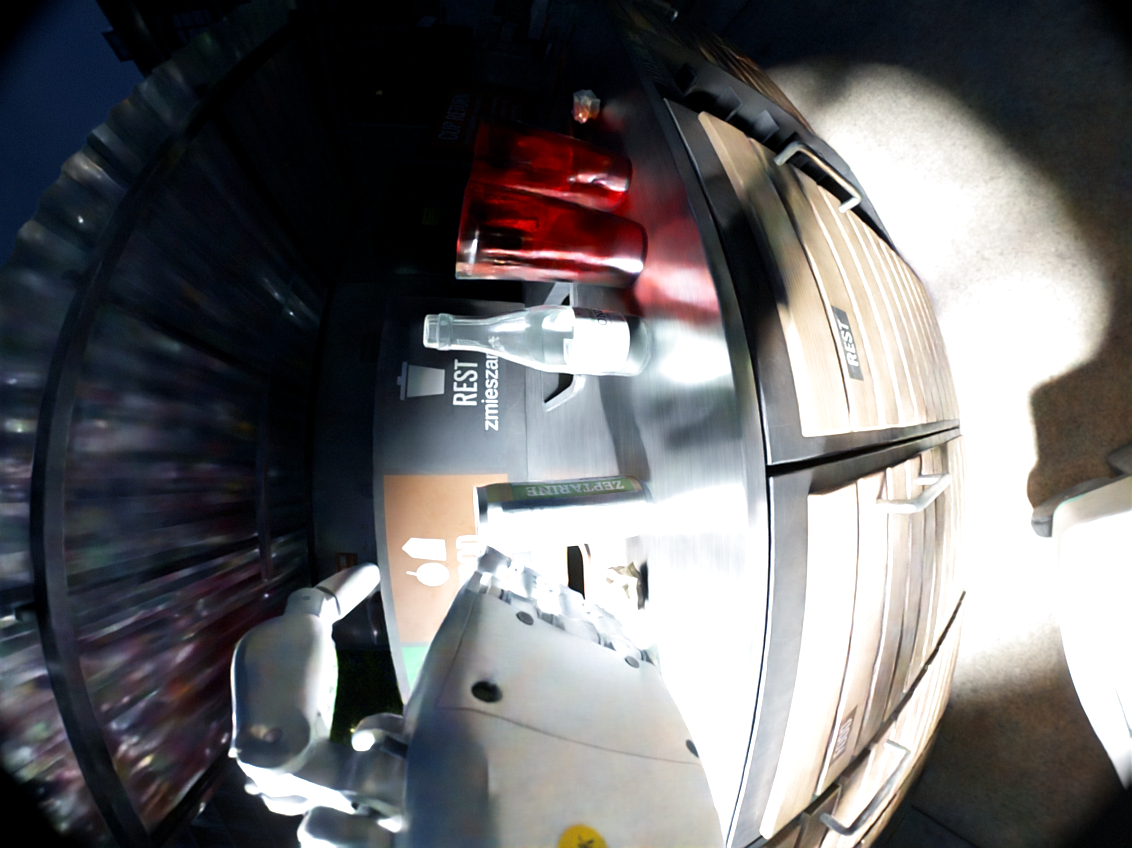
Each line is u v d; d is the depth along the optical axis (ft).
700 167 0.716
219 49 1.613
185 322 2.877
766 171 0.848
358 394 7.343
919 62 1.112
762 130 1.831
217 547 3.281
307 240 6.049
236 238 3.635
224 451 3.894
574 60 1.487
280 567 4.997
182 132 1.608
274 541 5.084
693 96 1.747
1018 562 0.989
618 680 0.224
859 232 1.093
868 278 0.956
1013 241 1.028
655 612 0.745
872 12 1.195
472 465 2.131
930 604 0.825
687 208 0.657
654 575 0.769
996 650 0.917
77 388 1.275
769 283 0.684
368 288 7.883
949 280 1.587
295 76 3.426
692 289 0.667
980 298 1.365
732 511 0.548
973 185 1.184
